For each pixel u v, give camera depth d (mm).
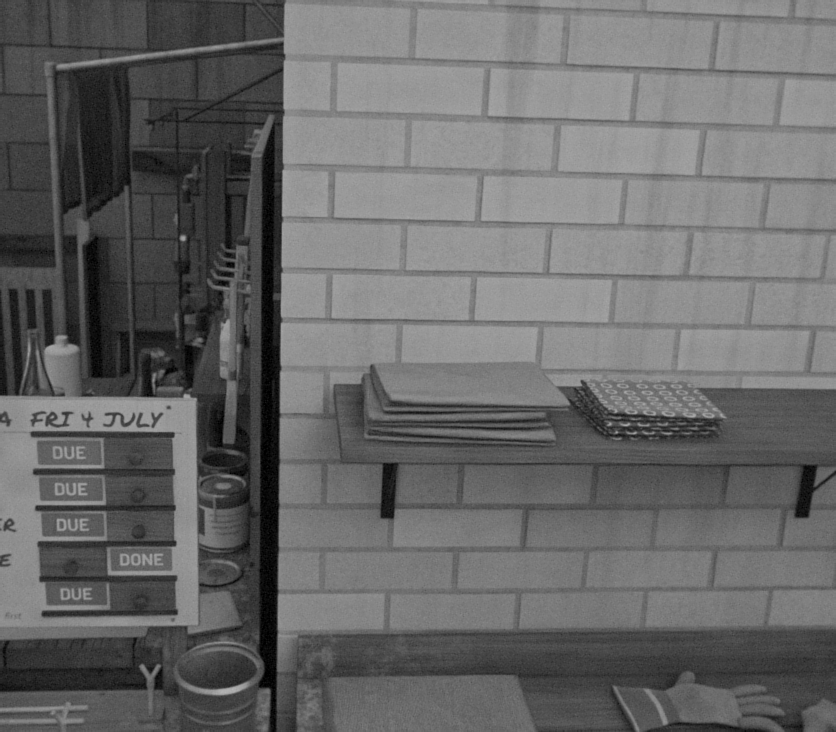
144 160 4279
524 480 1589
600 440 1322
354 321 1498
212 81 4263
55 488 1470
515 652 1612
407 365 1423
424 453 1277
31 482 1465
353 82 1401
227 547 1965
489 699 1557
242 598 1807
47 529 1487
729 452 1309
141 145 4315
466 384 1364
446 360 1522
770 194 1489
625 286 1514
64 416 1441
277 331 2690
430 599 1632
